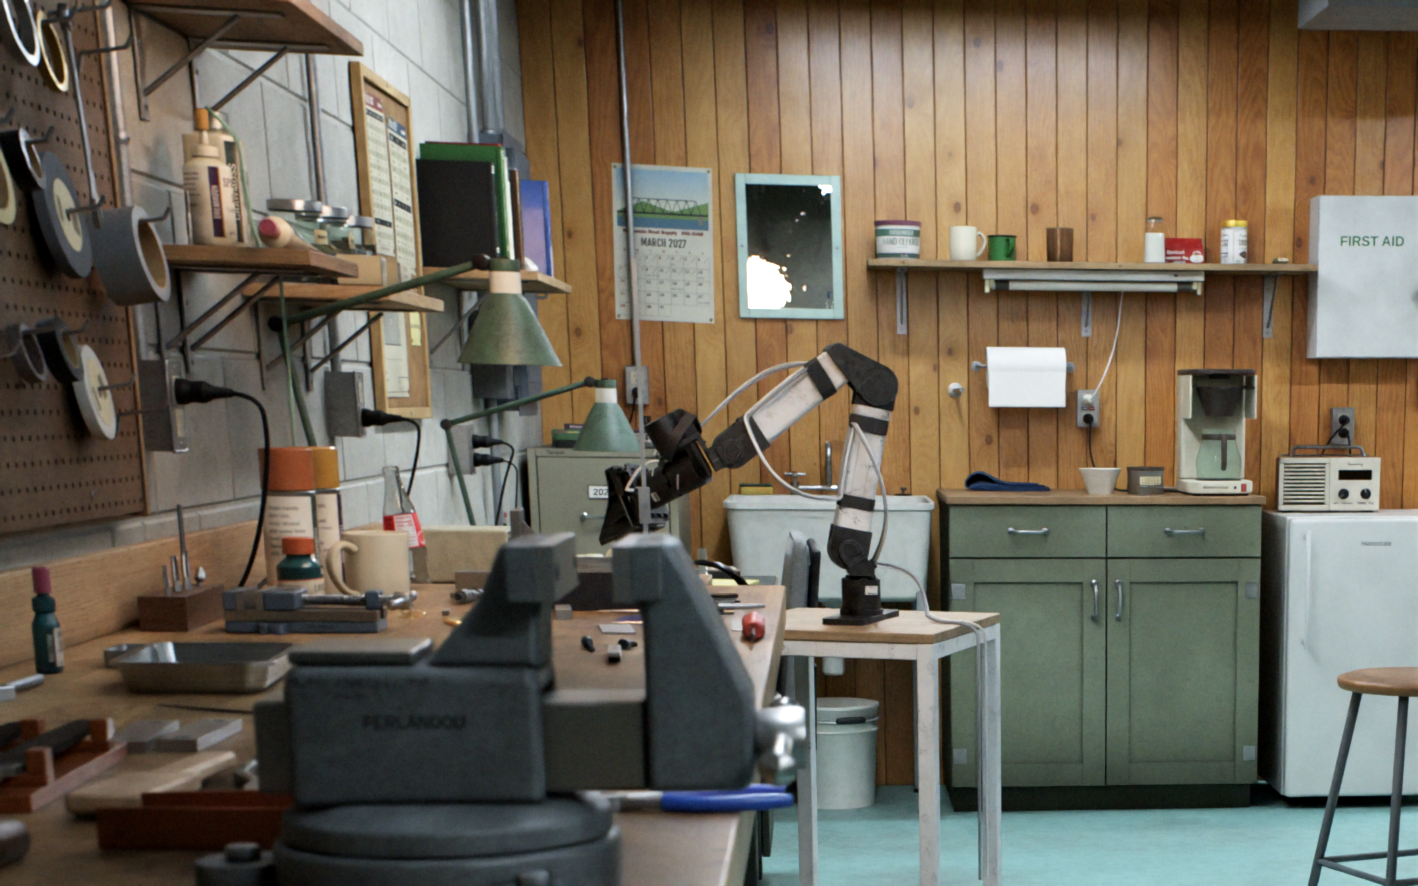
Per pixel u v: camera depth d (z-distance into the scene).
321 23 3.201
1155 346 7.437
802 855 4.286
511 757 1.363
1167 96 7.303
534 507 6.710
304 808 1.374
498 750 1.362
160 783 1.648
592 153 7.144
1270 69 7.324
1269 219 7.406
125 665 2.259
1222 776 7.125
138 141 3.099
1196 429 7.122
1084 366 7.423
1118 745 7.070
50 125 2.665
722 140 7.179
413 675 1.350
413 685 1.350
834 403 7.357
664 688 1.373
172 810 1.511
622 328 7.245
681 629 1.368
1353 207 7.281
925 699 3.799
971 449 7.431
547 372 7.244
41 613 2.417
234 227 3.088
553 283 5.420
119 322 2.880
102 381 2.738
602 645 2.776
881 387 3.894
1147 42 7.268
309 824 1.345
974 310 7.353
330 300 3.679
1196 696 7.077
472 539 4.254
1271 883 6.082
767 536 6.858
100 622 2.782
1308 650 7.085
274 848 1.376
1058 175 7.308
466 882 1.328
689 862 1.487
